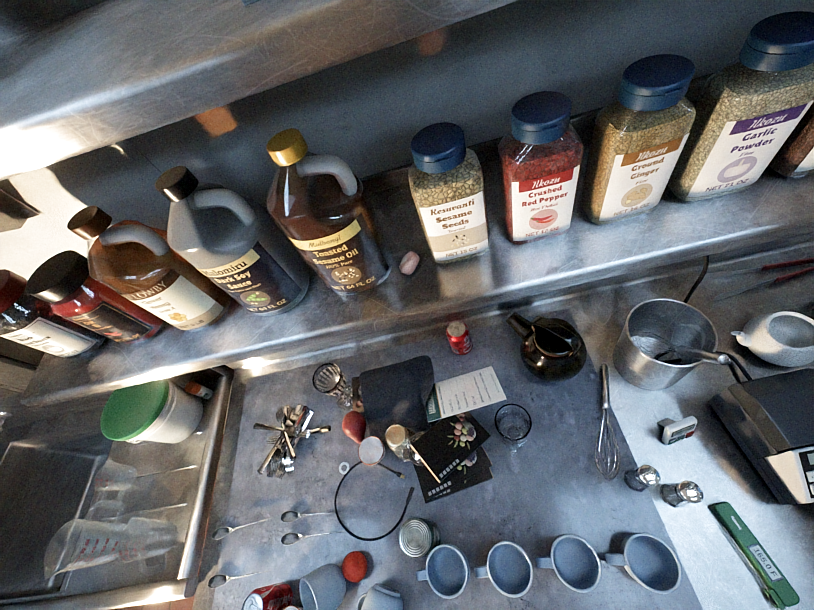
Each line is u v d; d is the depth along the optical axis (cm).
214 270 49.3
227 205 46.3
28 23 44.4
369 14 23.2
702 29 54.4
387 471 94.8
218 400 118.0
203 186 49.4
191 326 60.9
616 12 51.2
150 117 27.0
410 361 109.3
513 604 74.8
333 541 89.3
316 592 76.1
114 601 93.7
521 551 77.2
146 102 26.1
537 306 108.7
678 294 99.7
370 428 101.8
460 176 44.1
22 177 62.1
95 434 137.7
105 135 27.7
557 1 49.3
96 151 59.6
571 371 86.9
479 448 89.1
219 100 26.5
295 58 24.8
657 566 71.8
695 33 54.7
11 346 90.6
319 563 87.6
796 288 93.1
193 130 58.3
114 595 94.5
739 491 75.4
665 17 52.5
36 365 94.5
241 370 124.4
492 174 65.1
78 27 38.9
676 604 69.2
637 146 42.0
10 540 128.5
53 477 144.0
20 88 31.2
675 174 51.2
